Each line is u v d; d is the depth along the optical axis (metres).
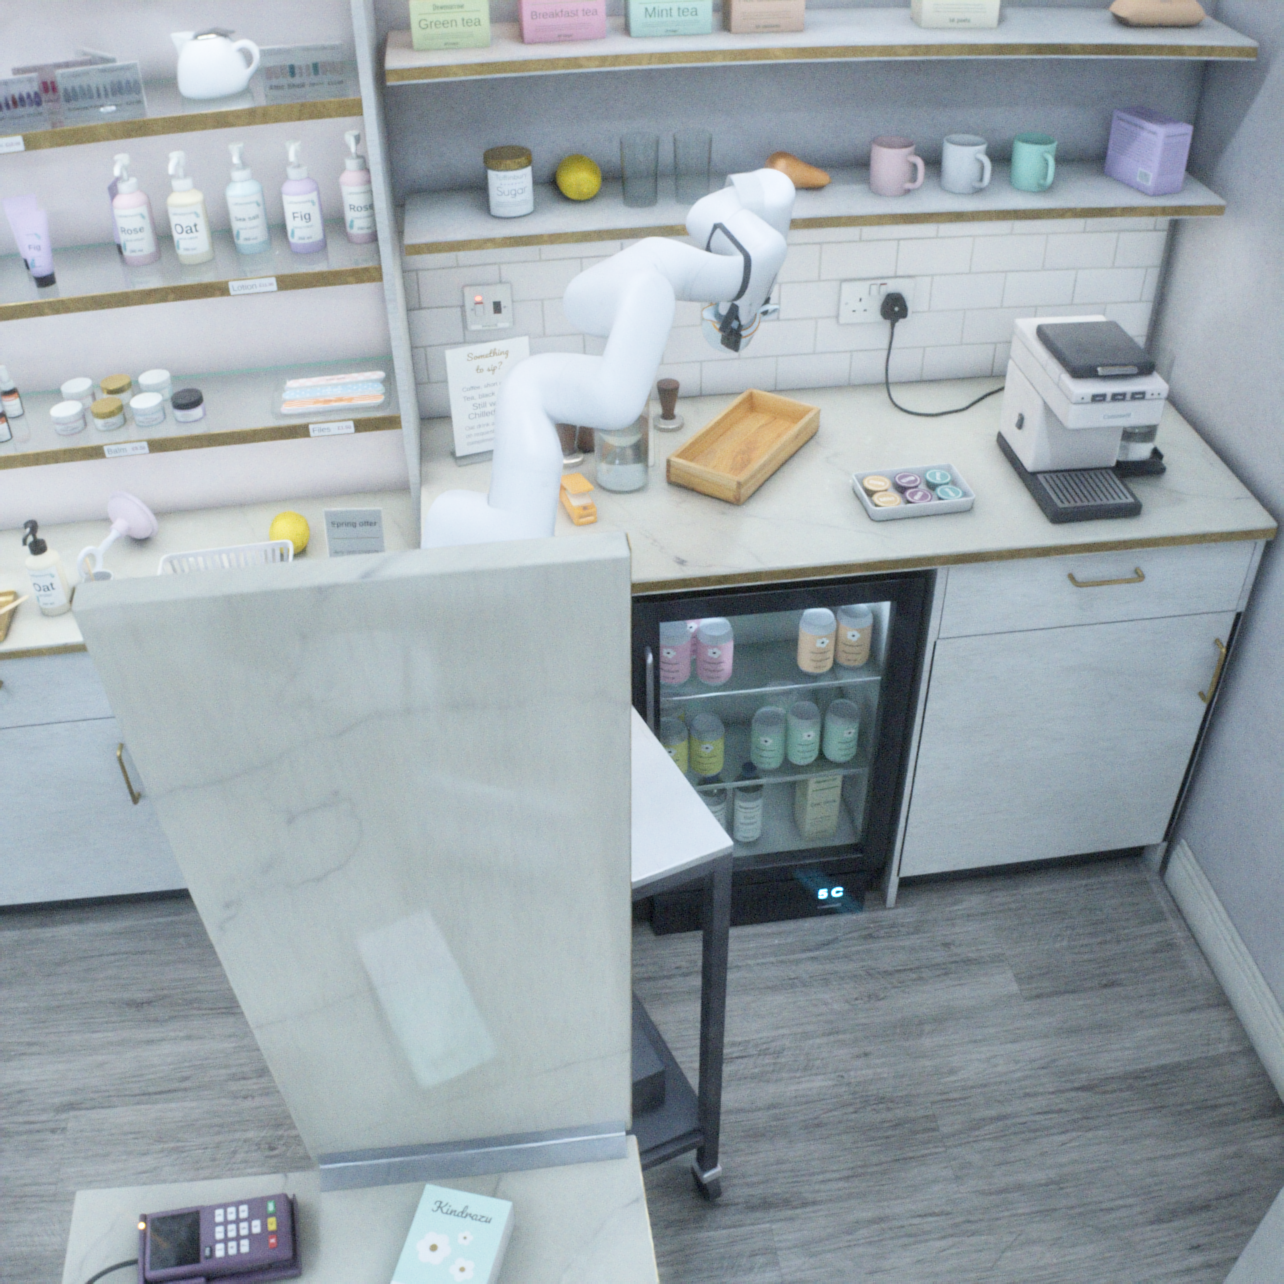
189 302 2.356
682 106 2.273
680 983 2.651
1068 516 2.253
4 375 2.290
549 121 2.260
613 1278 1.406
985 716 2.480
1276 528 2.264
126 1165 2.337
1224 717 2.550
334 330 2.432
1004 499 2.322
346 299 2.398
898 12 2.175
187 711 0.938
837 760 2.612
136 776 2.529
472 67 1.967
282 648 0.906
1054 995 2.605
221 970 2.684
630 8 2.012
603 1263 1.419
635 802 1.795
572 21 2.015
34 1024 2.576
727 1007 2.604
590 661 0.957
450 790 1.041
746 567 2.173
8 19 2.002
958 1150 2.348
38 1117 2.411
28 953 2.715
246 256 2.319
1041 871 2.858
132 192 2.103
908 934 2.735
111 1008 2.609
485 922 1.182
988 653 2.383
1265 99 2.155
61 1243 2.214
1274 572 2.324
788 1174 2.322
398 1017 1.283
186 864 1.065
